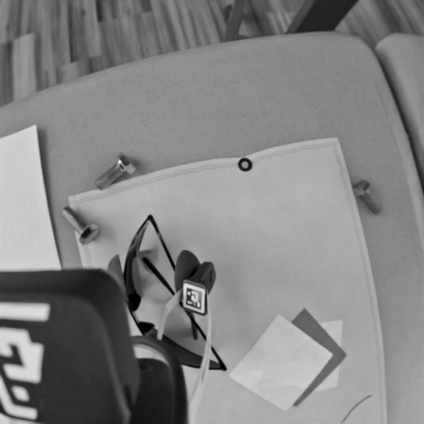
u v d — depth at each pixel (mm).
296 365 318
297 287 327
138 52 940
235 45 358
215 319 314
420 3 1163
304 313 325
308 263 331
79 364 79
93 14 934
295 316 324
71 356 79
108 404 81
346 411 321
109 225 310
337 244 338
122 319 94
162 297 307
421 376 343
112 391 80
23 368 80
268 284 324
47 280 87
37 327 78
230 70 345
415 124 402
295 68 356
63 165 310
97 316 78
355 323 333
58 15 918
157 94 331
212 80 341
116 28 939
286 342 319
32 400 81
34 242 296
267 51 356
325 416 318
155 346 144
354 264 339
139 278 300
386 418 328
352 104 361
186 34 967
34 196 299
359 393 326
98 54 923
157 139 325
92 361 79
